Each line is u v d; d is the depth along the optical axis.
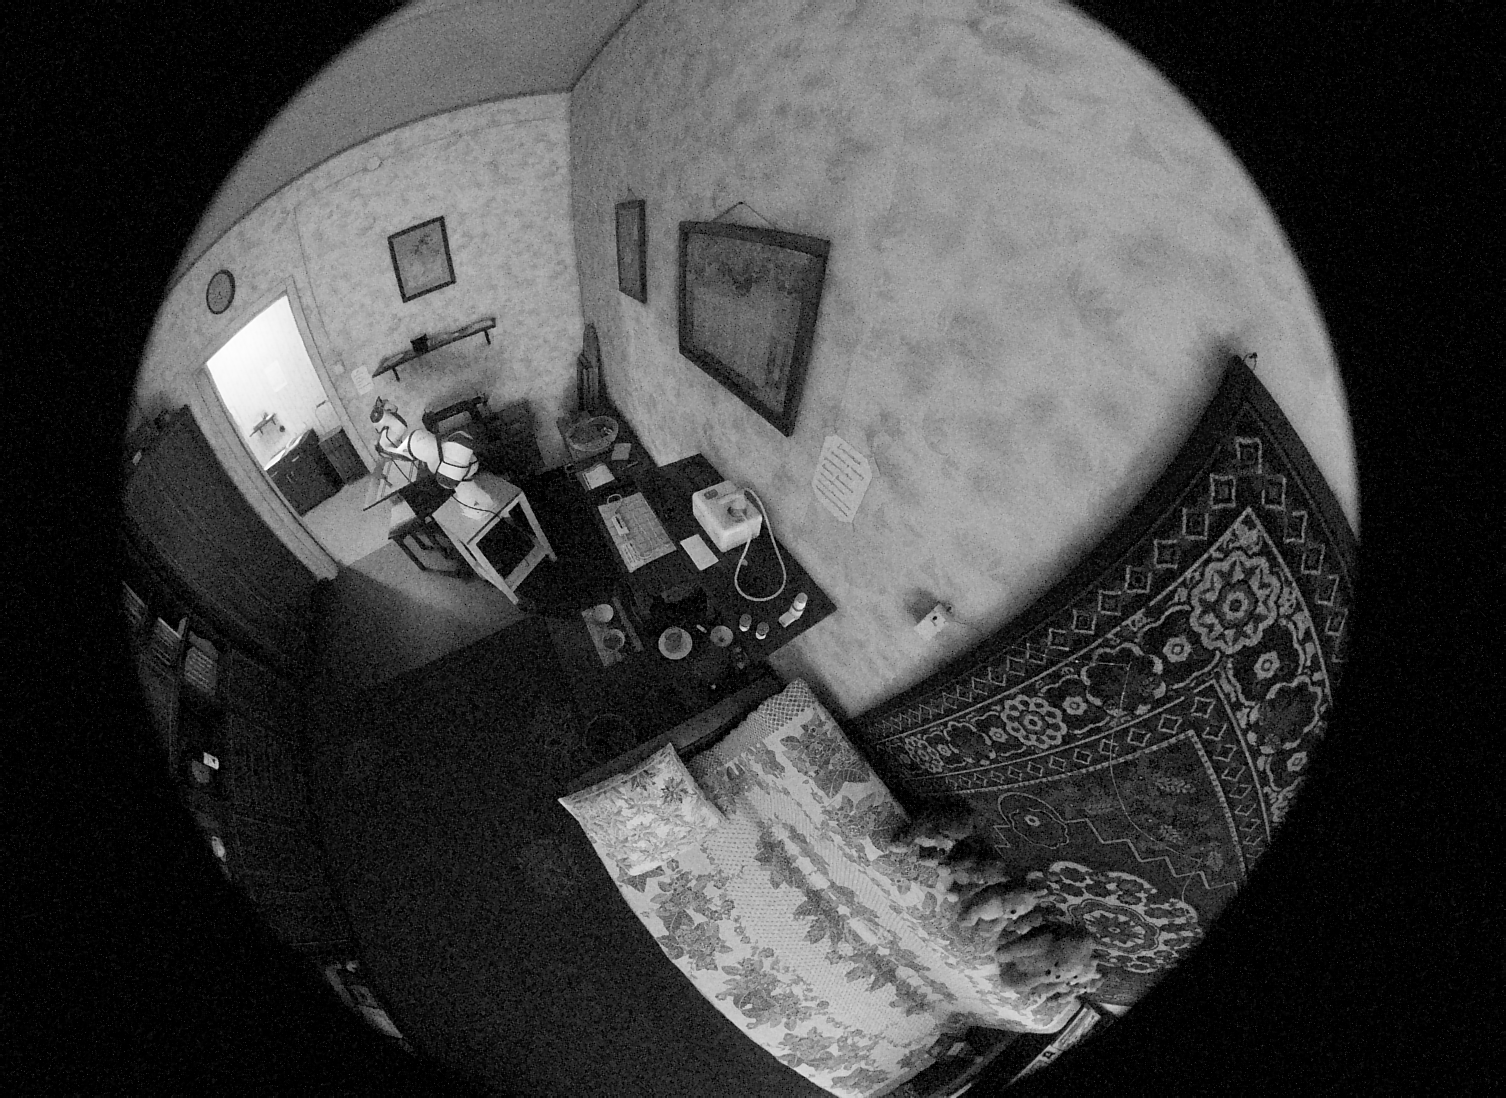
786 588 0.822
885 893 0.594
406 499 1.448
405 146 0.514
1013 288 0.251
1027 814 0.408
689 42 0.288
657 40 0.319
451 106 0.487
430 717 1.313
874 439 0.525
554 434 2.387
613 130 0.699
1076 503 0.285
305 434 1.792
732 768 1.117
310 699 1.061
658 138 0.567
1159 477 0.187
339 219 0.538
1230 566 0.115
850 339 0.478
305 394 1.632
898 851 0.620
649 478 1.025
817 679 1.041
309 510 2.068
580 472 1.546
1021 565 0.374
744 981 0.531
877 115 0.230
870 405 0.504
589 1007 0.473
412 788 1.024
